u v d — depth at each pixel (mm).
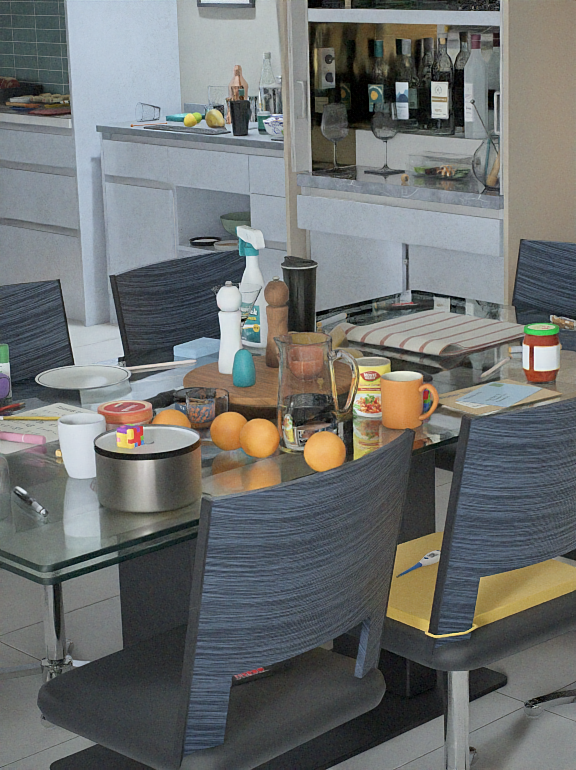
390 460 2776
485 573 3052
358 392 3453
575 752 3687
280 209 6909
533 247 4502
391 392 3340
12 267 8161
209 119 7336
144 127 7412
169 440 2985
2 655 4279
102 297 7859
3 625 4465
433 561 3392
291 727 2797
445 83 5814
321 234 6026
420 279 5728
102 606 4570
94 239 7777
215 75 7781
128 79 7762
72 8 7499
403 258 5776
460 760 3407
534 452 2991
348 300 5992
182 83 7954
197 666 2643
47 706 2921
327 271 6040
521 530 3052
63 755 3747
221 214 7582
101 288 7847
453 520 2976
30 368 4162
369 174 5903
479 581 3054
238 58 7650
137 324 4282
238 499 2553
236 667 2680
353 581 2799
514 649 3138
